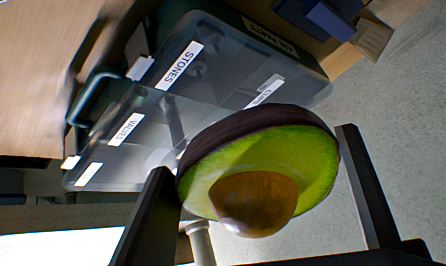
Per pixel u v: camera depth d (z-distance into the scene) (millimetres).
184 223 596
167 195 142
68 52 296
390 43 472
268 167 124
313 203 150
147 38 263
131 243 115
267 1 315
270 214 123
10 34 262
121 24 288
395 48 465
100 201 1318
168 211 140
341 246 487
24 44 274
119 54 317
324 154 118
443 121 402
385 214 86
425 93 424
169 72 267
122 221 508
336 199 505
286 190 126
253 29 299
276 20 340
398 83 455
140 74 266
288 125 104
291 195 128
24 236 420
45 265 568
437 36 421
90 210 484
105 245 566
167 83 279
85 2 259
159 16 272
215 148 113
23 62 289
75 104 312
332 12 303
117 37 299
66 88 334
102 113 330
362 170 101
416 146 424
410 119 435
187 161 124
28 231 416
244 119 113
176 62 260
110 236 529
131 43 281
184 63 263
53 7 253
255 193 122
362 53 443
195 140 130
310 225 534
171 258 133
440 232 387
